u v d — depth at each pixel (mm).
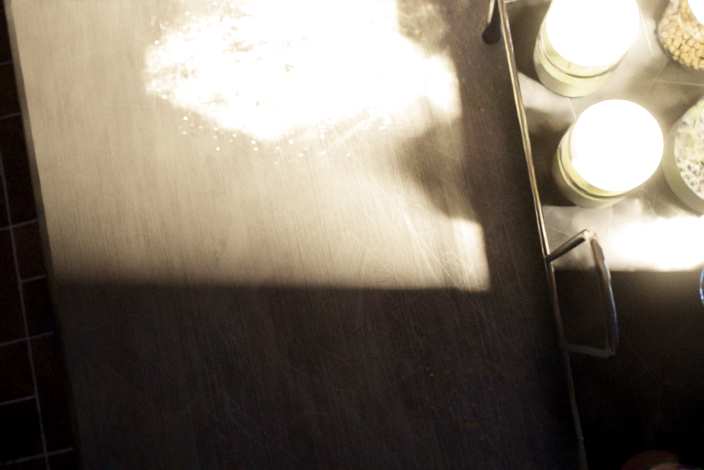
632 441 490
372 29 614
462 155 592
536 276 574
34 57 656
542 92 523
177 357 608
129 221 627
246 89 624
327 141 610
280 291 602
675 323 494
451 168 593
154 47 641
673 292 496
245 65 627
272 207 610
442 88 601
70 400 618
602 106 445
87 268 628
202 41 635
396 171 599
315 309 596
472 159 591
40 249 1631
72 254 631
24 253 1635
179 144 628
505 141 589
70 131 644
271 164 614
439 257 586
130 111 638
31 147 647
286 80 620
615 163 436
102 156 637
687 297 494
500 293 577
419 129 600
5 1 667
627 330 497
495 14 544
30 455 1583
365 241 596
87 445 611
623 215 506
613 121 412
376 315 589
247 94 624
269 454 589
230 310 606
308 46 620
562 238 510
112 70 644
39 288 1621
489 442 566
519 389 567
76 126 643
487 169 588
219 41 633
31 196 1648
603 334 499
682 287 495
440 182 593
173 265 617
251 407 595
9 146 1668
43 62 655
